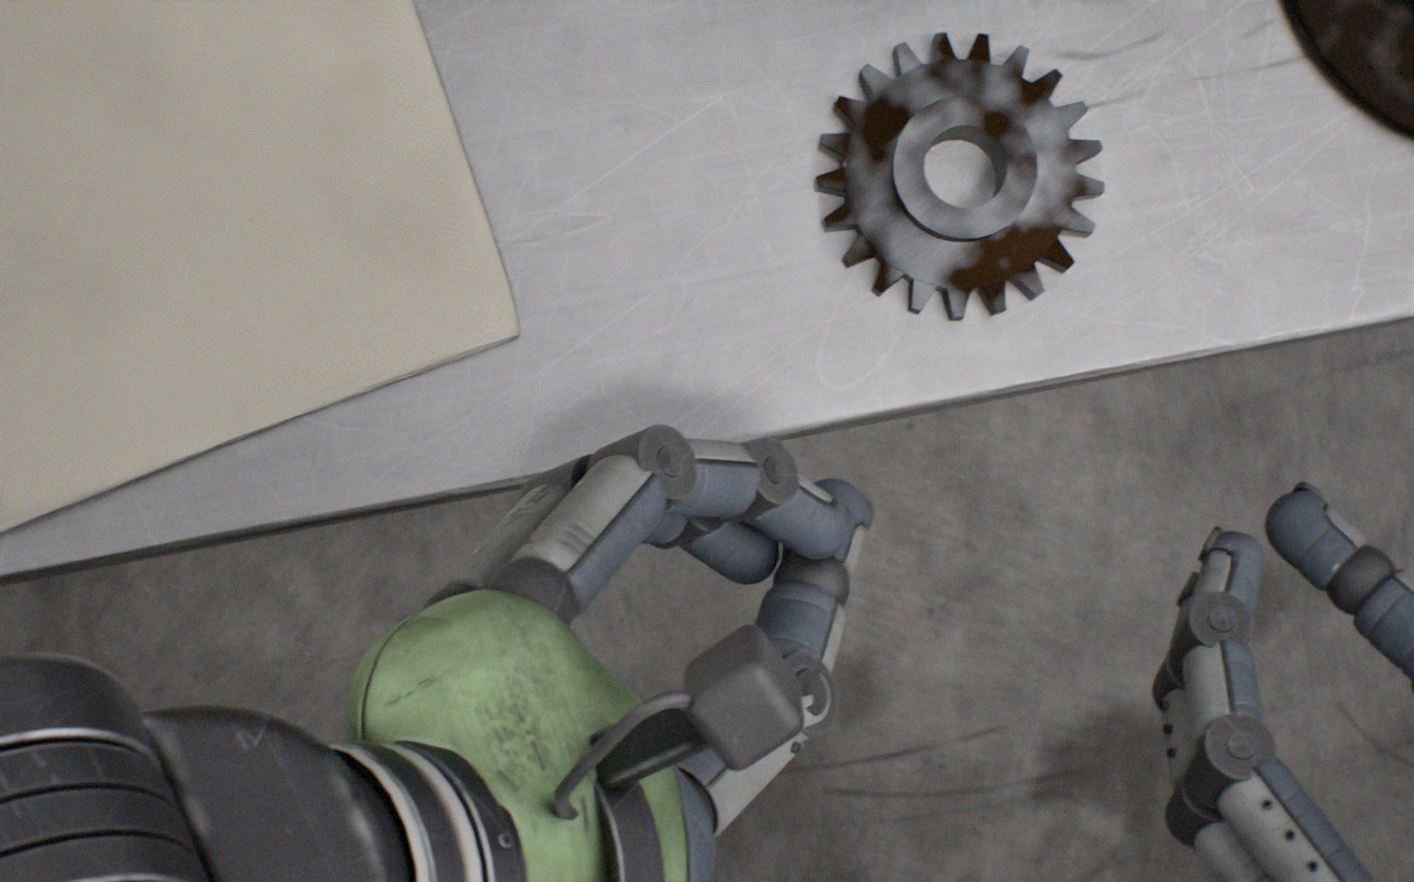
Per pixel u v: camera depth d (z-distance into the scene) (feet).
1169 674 2.431
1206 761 2.311
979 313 2.700
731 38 2.709
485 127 2.706
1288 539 2.481
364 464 2.696
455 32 2.709
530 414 2.697
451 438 2.696
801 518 2.293
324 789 1.875
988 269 2.644
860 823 5.626
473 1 2.710
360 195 2.682
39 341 2.674
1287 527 2.480
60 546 2.693
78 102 2.684
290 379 2.682
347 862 1.849
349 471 2.695
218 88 2.688
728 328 2.700
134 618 5.639
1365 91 2.674
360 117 2.685
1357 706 5.633
